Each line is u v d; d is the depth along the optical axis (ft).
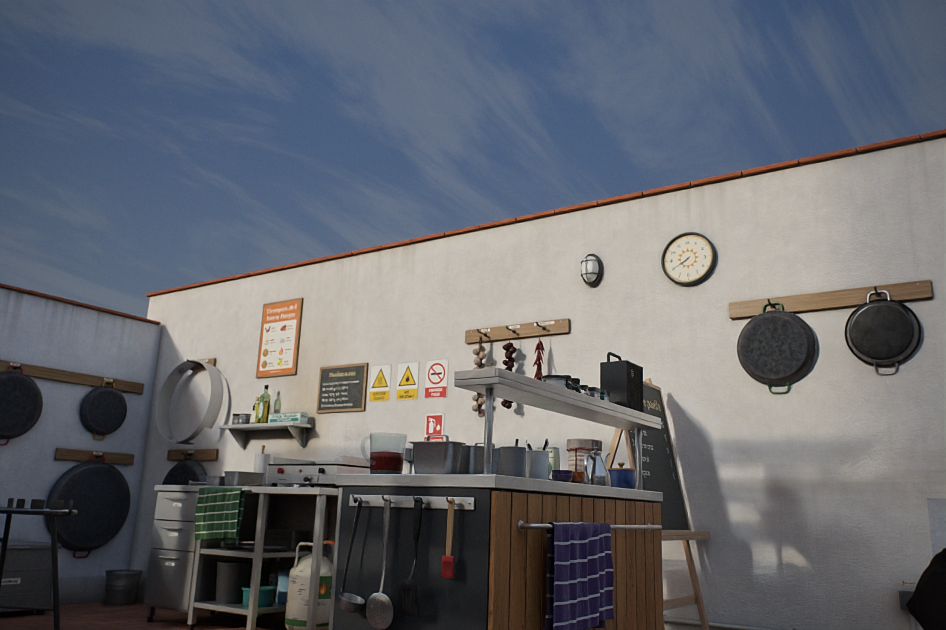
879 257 12.333
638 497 9.961
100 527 20.371
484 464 7.586
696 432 13.342
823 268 12.772
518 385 7.787
